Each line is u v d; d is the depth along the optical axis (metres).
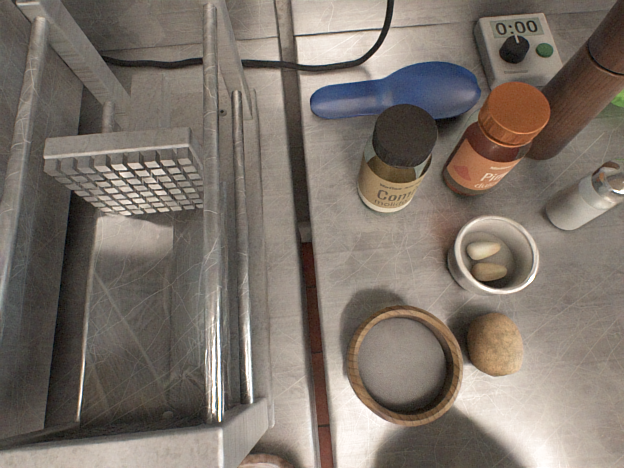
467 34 0.447
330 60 0.436
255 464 0.295
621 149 0.398
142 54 0.440
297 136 0.694
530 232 0.371
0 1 0.288
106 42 0.429
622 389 0.326
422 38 0.445
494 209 0.378
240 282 0.297
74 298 0.353
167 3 0.392
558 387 0.327
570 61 0.310
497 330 0.297
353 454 0.312
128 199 0.282
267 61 0.428
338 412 0.322
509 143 0.294
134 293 0.293
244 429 0.218
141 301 0.294
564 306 0.348
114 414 0.263
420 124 0.281
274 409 0.323
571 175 0.389
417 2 0.419
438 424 0.319
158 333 0.292
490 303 0.350
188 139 0.239
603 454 0.311
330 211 0.378
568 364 0.333
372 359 0.301
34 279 0.296
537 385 0.328
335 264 0.362
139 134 0.239
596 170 0.310
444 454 0.312
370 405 0.276
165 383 0.283
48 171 0.234
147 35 0.426
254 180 0.376
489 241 0.351
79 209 0.380
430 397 0.293
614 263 0.361
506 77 0.404
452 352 0.288
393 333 0.308
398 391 0.293
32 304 0.291
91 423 0.256
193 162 0.246
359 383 0.281
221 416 0.187
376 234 0.371
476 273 0.342
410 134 0.279
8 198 0.221
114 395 0.267
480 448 0.313
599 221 0.374
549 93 0.334
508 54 0.402
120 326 0.282
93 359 0.268
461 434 0.316
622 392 0.326
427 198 0.382
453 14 0.439
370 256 0.364
